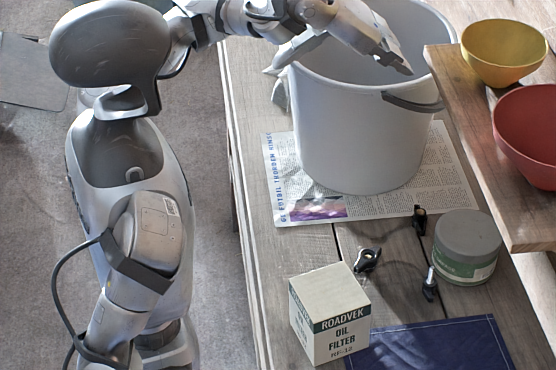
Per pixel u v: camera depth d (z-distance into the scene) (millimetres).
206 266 2501
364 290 1335
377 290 1335
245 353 2281
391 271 1363
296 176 1522
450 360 1239
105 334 1075
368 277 1354
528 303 1317
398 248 1399
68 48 991
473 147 1068
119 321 1064
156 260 1040
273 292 1332
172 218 1065
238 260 2518
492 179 1026
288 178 1518
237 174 1602
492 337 1269
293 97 1428
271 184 1507
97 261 1146
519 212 986
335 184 1474
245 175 1525
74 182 1142
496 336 1270
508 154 961
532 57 1154
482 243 1312
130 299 1051
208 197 2709
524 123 1040
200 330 2335
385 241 1410
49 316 2369
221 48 1873
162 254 1040
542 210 988
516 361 1240
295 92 1407
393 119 1359
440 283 1346
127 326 1068
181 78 3162
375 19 1255
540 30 1259
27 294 2426
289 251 1394
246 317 2367
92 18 998
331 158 1434
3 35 3000
